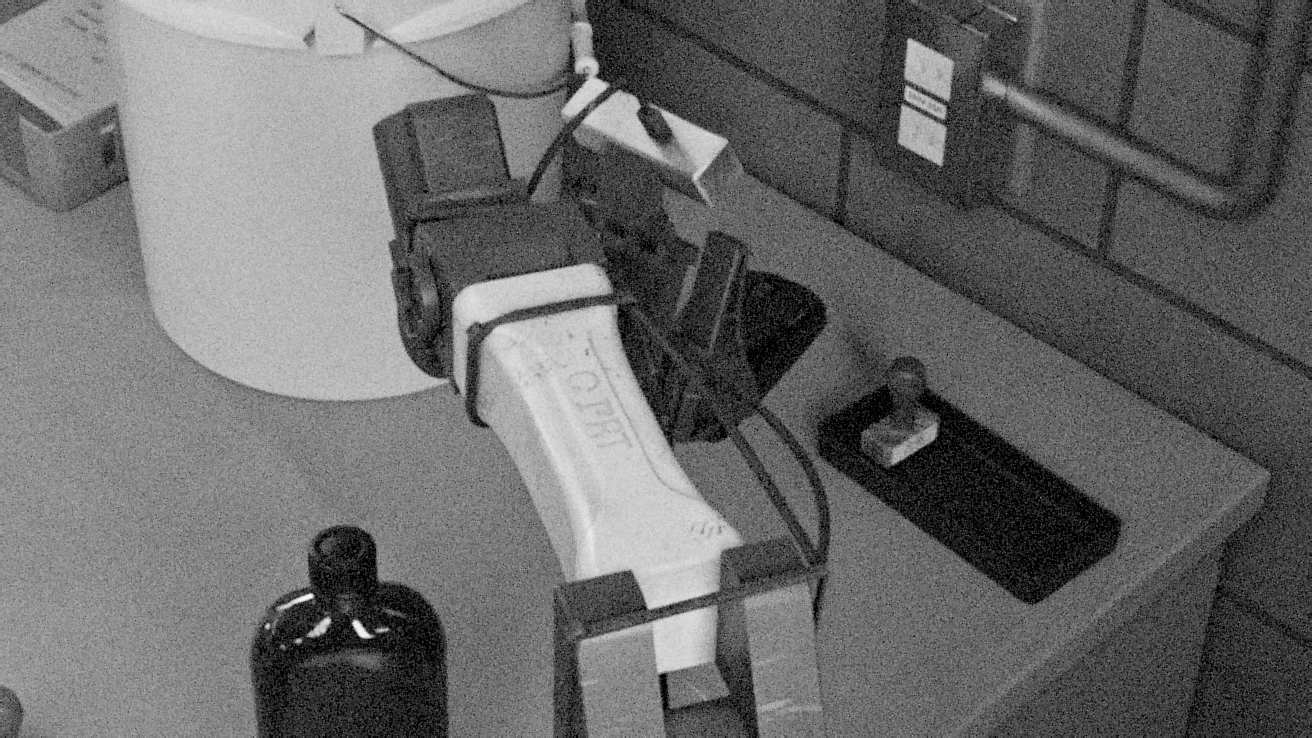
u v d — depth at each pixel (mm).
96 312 1774
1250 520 1750
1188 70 1619
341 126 1571
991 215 1791
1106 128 1666
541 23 1611
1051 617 1584
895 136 1735
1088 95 1684
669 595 1032
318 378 1697
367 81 1553
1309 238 1612
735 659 1035
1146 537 1637
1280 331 1660
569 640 986
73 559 1600
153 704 1514
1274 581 1759
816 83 1852
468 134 1235
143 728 1501
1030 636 1572
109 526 1622
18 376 1723
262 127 1575
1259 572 1765
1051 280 1779
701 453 1684
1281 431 1697
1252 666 1809
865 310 1795
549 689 1531
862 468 1653
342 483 1655
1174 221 1681
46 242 1828
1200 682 1851
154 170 1651
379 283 1651
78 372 1728
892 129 1734
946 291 1813
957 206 1724
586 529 1038
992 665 1553
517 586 1592
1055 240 1760
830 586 1599
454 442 1686
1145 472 1681
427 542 1618
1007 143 1720
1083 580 1608
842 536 1631
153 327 1763
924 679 1544
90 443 1677
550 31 1628
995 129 1701
